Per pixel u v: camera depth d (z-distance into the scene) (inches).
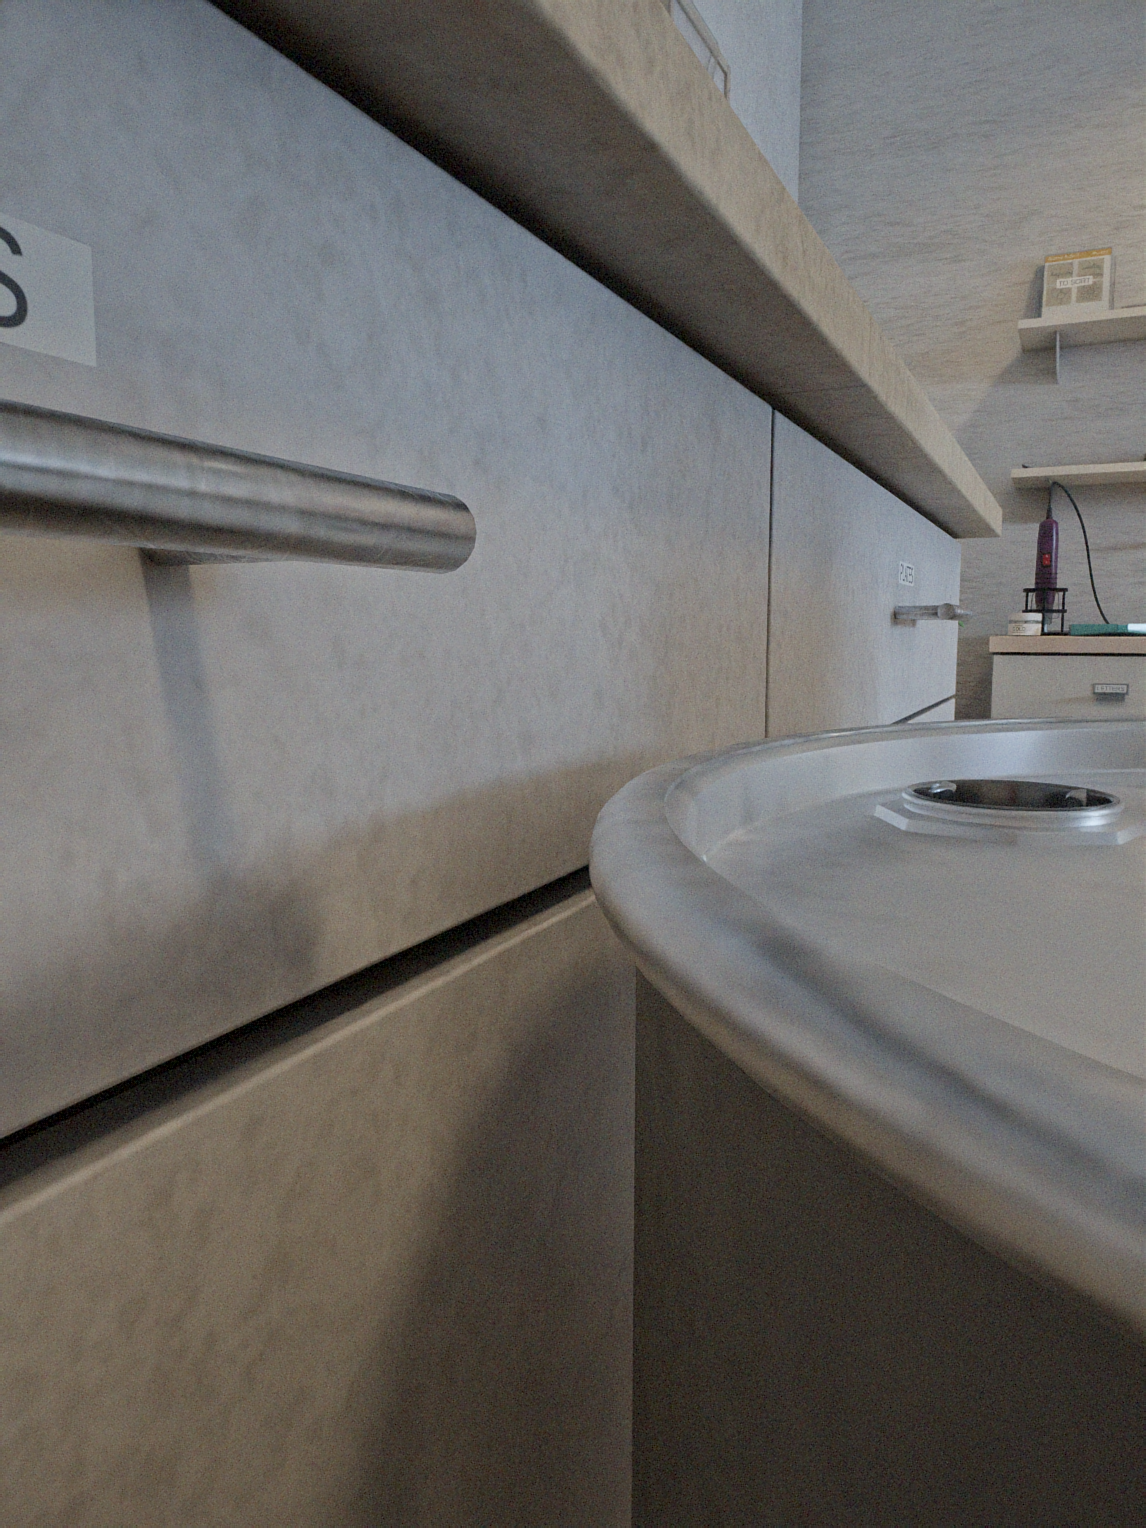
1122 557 99.00
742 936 4.32
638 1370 7.06
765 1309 4.51
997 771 14.68
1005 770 14.73
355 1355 8.64
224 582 6.88
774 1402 4.45
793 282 13.03
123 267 6.04
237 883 7.13
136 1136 6.55
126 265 6.05
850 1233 3.86
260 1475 7.65
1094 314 90.36
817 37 105.50
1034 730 14.87
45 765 5.75
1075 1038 5.28
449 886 9.57
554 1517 12.41
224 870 7.02
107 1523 6.40
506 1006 10.67
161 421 6.34
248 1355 7.47
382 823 8.59
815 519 21.53
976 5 99.18
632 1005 13.79
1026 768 14.87
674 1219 5.71
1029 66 97.87
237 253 6.83
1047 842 10.06
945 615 29.81
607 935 12.92
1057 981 6.15
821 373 16.82
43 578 5.68
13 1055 5.67
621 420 12.49
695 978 4.32
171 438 4.32
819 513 21.82
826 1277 4.02
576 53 7.54
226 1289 7.24
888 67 103.02
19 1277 5.77
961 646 105.92
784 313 13.65
